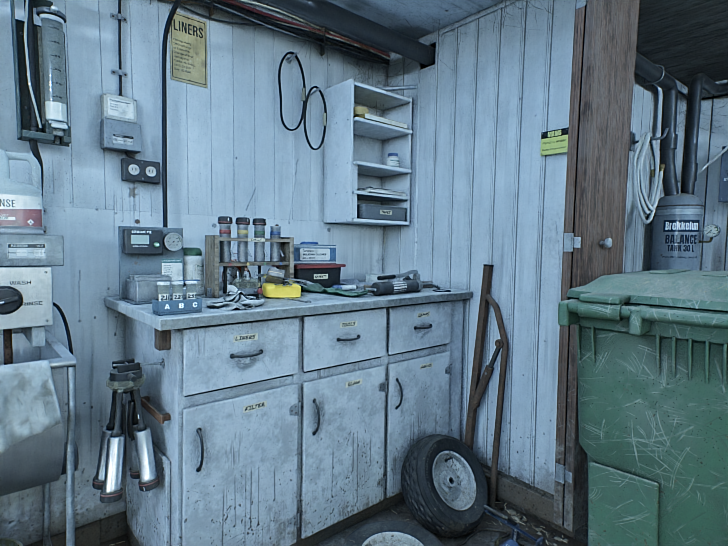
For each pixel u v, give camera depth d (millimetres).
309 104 2330
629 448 1168
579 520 1686
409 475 1861
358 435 1837
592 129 1590
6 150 1577
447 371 2177
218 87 2025
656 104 2780
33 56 1521
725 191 2874
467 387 2284
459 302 2242
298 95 2286
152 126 1861
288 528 1647
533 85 1982
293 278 1917
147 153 1854
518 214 2049
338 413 1765
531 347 2020
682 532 1116
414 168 2510
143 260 1715
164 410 1480
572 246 1621
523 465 2068
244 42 2091
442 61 2347
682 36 2362
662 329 1090
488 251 2170
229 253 1829
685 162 2710
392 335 1930
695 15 2154
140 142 1776
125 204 1813
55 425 1218
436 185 2397
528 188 2010
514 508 2109
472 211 2232
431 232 2425
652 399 1124
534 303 2003
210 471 1446
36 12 1523
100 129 1736
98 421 1799
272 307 1541
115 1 1760
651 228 2856
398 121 2546
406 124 2432
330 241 2463
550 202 1937
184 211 1959
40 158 1582
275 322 1564
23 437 1178
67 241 1700
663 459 1120
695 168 2681
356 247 2582
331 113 2338
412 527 1698
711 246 3039
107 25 1746
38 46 1565
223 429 1466
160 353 1498
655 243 2731
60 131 1561
